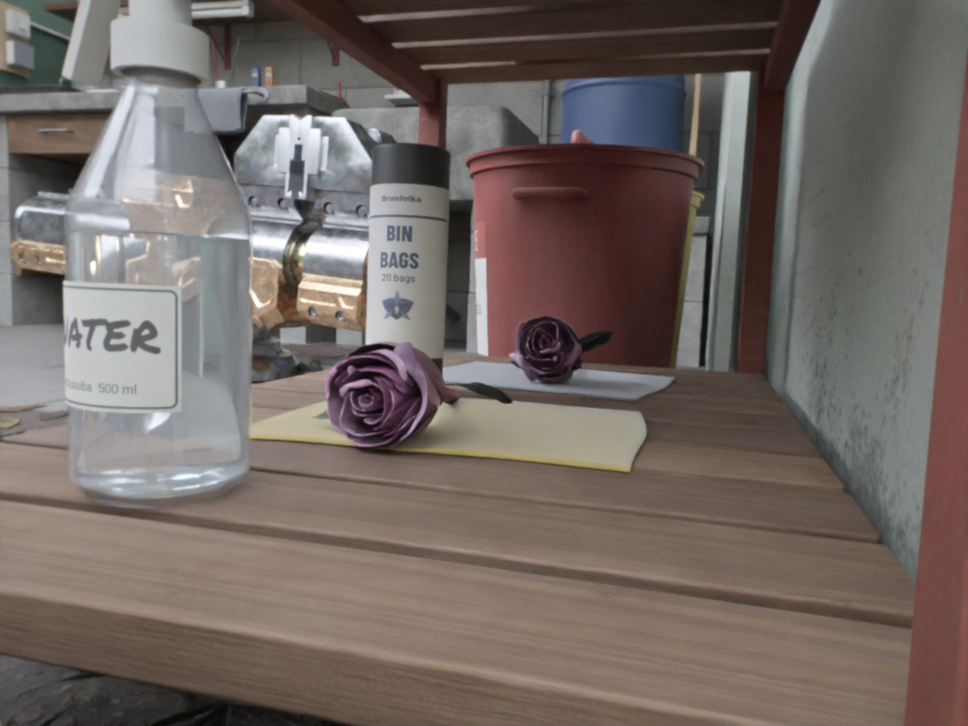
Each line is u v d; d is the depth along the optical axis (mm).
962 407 138
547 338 715
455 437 469
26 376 1647
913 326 383
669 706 180
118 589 234
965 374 137
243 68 3250
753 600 250
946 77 358
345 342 2697
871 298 482
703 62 893
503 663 196
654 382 784
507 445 451
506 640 209
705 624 224
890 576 267
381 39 833
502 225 1109
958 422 139
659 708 180
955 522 138
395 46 883
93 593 230
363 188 1476
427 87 974
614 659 200
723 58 876
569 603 235
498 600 235
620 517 323
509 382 741
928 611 150
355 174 1482
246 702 212
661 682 190
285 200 1588
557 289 1075
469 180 2480
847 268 570
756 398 706
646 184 1060
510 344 1123
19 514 301
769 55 833
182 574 247
